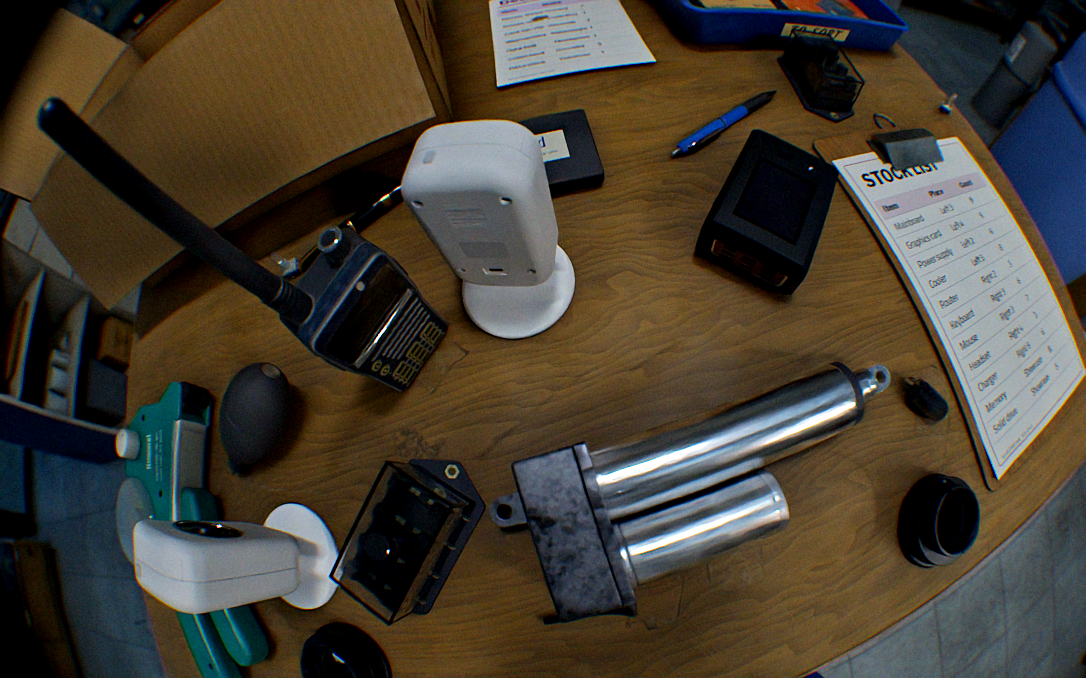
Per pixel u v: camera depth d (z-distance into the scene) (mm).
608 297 272
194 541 127
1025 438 217
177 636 203
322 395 263
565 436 248
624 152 308
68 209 155
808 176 252
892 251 269
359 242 179
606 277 276
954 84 1357
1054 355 233
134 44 222
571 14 378
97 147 52
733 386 251
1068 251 566
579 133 296
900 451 230
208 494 226
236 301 293
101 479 984
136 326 300
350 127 240
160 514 199
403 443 251
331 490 243
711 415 211
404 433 253
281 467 249
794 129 312
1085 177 424
